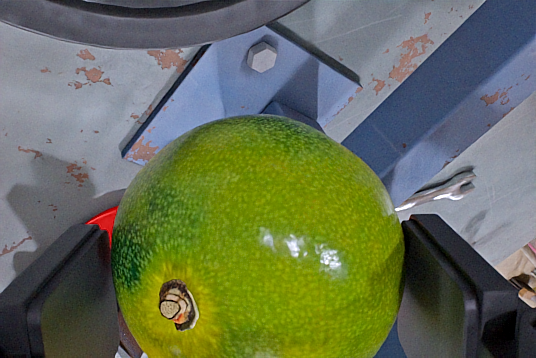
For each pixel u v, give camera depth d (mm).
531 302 3787
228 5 190
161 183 99
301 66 272
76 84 241
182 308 92
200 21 188
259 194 90
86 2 177
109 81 245
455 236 100
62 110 248
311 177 93
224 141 98
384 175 226
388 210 103
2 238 296
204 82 258
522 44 196
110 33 177
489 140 395
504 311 79
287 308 88
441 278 91
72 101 246
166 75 254
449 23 293
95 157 276
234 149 96
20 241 303
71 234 108
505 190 463
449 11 287
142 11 184
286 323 89
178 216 94
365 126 238
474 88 205
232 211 90
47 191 282
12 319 80
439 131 215
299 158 95
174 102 261
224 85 264
